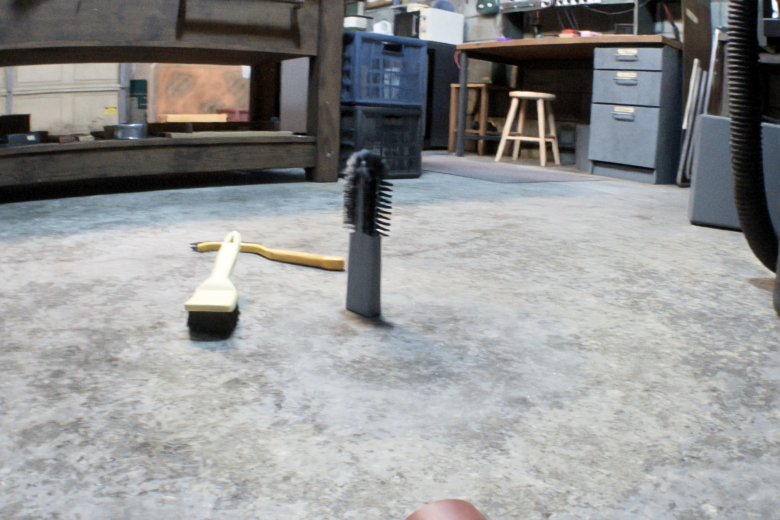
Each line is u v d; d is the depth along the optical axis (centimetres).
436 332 66.6
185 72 358.4
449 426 45.7
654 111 267.5
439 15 422.7
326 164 205.3
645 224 150.2
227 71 376.2
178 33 164.8
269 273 87.7
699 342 64.7
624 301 80.7
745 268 104.2
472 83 420.6
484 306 76.6
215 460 38.9
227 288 66.7
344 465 39.7
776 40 78.8
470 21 445.7
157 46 161.8
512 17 393.1
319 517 33.8
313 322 68.0
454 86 423.7
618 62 279.8
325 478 38.0
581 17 362.4
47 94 491.5
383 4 529.4
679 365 58.0
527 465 40.2
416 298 78.9
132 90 179.7
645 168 287.8
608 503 35.3
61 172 151.5
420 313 72.9
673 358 60.0
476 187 212.3
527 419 47.1
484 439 43.8
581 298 81.5
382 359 58.5
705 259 110.6
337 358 58.2
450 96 443.6
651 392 51.8
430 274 91.2
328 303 75.1
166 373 52.0
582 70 368.9
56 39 142.0
